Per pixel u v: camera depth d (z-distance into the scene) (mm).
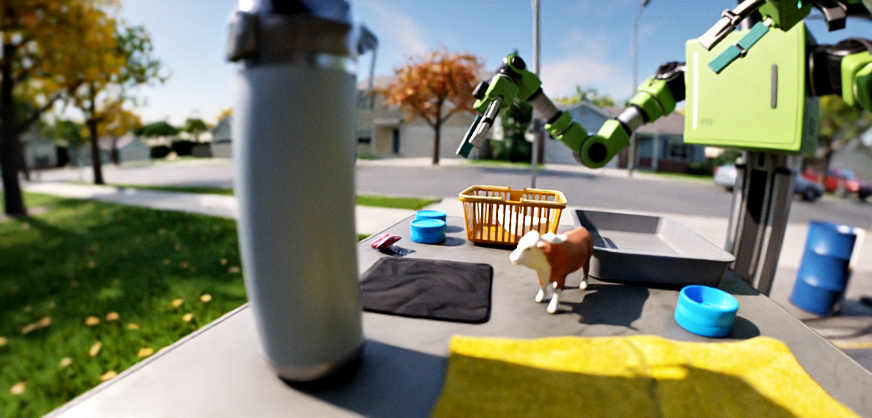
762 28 346
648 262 352
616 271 369
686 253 452
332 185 177
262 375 194
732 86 553
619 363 212
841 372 153
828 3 1013
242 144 157
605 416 163
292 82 151
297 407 170
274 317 175
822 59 383
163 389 158
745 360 190
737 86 542
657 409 161
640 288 354
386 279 370
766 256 639
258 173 157
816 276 1408
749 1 310
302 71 152
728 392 161
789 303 1599
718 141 608
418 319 291
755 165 661
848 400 127
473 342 248
